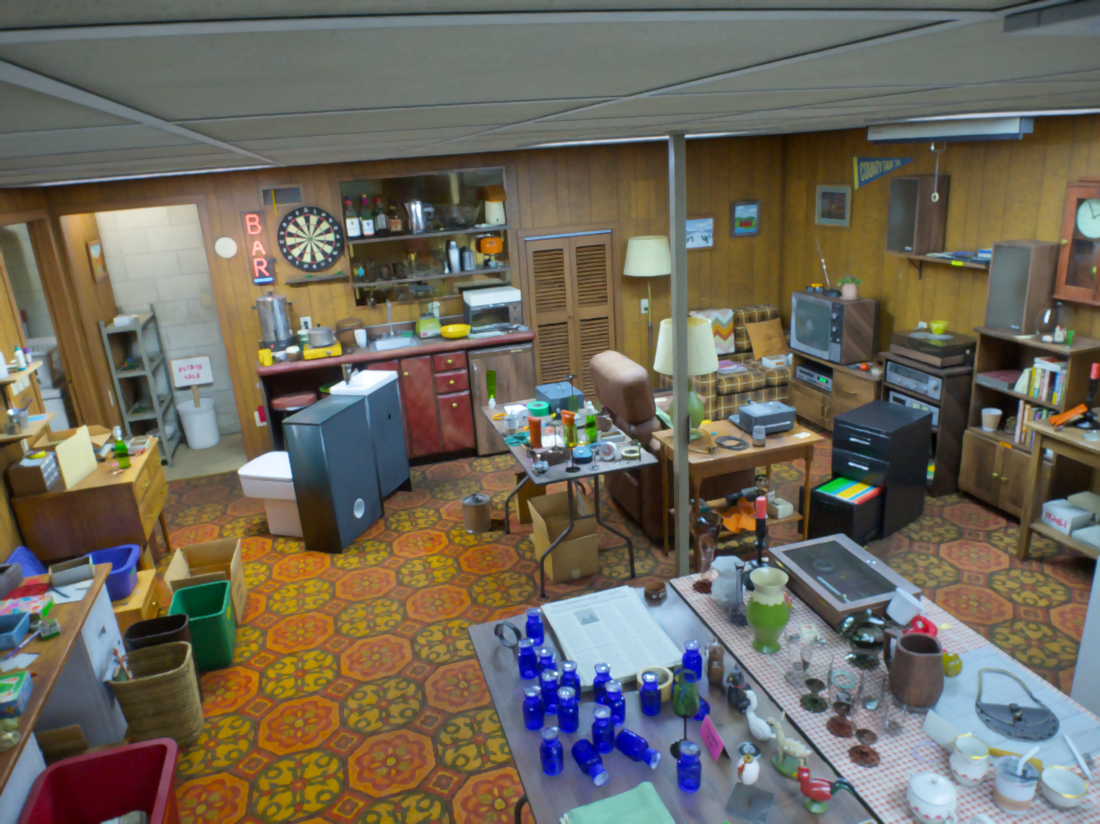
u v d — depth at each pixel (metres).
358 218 5.252
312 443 4.229
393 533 4.641
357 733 2.999
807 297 5.466
